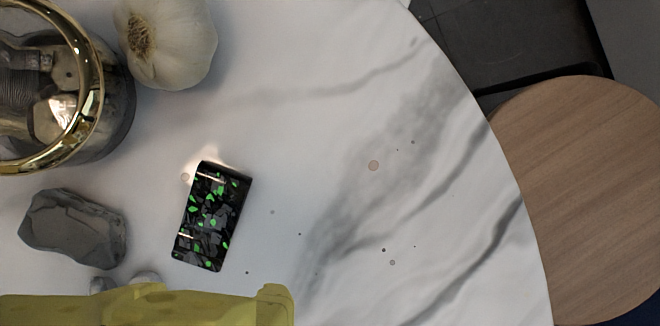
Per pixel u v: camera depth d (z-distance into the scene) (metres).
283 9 0.204
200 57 0.171
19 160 0.158
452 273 0.217
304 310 0.213
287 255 0.211
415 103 0.211
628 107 0.517
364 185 0.212
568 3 0.969
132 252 0.205
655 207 0.527
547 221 0.519
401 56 0.209
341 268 0.213
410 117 0.211
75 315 0.071
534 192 0.515
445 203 0.215
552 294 0.523
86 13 0.198
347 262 0.213
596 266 0.526
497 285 0.219
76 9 0.198
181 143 0.204
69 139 0.160
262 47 0.205
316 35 0.206
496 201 0.217
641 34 0.802
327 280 0.213
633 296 0.530
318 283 0.213
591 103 0.514
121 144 0.202
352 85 0.209
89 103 0.160
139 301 0.078
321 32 0.206
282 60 0.206
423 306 0.217
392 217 0.213
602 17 0.875
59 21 0.157
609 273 0.527
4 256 0.201
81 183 0.202
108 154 0.202
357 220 0.212
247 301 0.087
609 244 0.526
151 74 0.176
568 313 0.525
